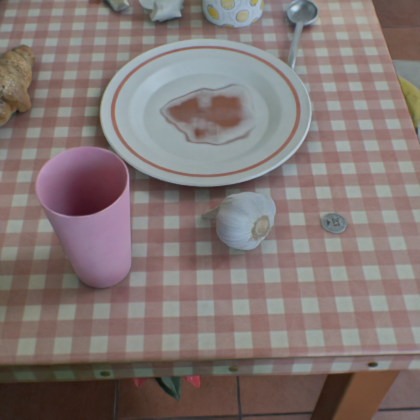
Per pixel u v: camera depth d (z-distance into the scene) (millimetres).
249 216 536
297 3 799
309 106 663
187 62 720
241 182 624
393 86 712
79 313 534
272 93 688
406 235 583
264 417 1227
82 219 450
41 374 522
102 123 648
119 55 749
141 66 709
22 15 800
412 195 613
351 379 644
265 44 761
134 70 704
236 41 765
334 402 721
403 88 1137
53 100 701
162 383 1114
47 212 458
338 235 584
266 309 536
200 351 512
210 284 551
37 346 515
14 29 782
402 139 660
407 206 605
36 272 560
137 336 521
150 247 576
